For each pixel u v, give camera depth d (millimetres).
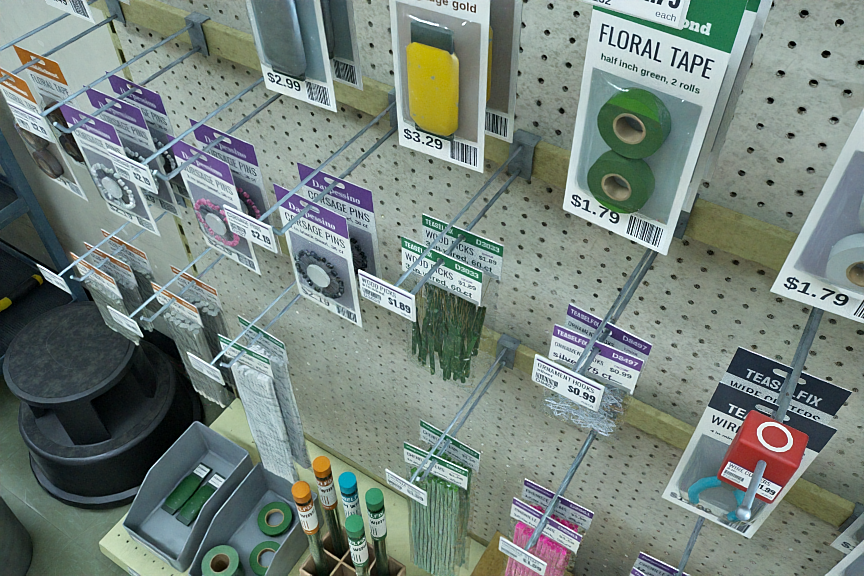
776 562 1028
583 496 1199
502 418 1182
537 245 885
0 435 1899
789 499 862
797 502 857
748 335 795
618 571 1297
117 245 1164
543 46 706
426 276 663
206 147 787
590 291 885
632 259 817
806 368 784
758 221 660
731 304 781
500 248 681
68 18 1252
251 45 869
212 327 1150
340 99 845
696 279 785
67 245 1956
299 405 1610
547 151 729
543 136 775
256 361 1016
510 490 1324
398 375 1279
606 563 1302
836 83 583
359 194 743
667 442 918
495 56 562
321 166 715
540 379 563
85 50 1287
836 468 850
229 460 1658
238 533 1561
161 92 1119
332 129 955
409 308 599
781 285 484
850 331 722
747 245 671
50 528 1735
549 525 852
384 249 1062
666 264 795
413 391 1286
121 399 1760
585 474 1153
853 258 428
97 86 1343
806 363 777
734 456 515
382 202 1000
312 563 1345
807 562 990
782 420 523
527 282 938
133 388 1781
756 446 498
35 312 1972
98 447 1675
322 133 972
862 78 570
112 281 1098
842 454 831
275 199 1136
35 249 2120
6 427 1915
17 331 1930
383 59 829
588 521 863
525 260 913
